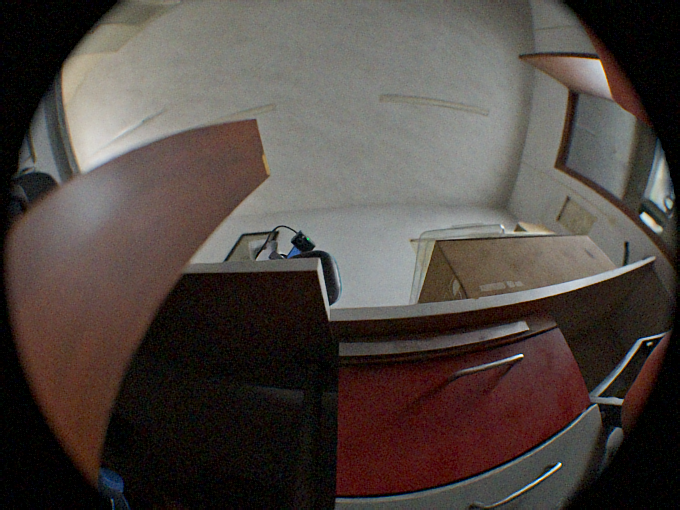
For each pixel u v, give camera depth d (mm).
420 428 186
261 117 1559
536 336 245
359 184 2047
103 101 895
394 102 1455
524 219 1774
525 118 1311
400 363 288
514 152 1608
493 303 268
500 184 1903
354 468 156
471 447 149
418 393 224
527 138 1441
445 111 1466
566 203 1119
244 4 725
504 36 752
